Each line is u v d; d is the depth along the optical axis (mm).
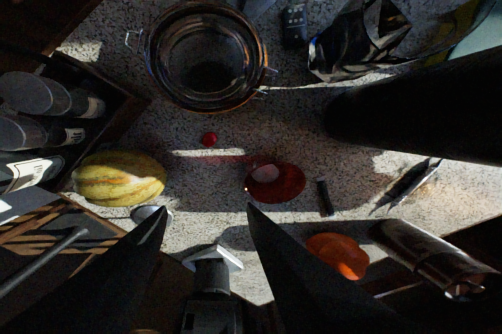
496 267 408
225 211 278
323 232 279
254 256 320
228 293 248
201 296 240
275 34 185
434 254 215
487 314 1390
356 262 234
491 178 259
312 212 281
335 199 271
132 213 278
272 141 232
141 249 60
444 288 197
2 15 266
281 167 248
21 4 267
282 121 222
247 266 330
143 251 62
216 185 259
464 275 189
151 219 73
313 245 262
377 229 283
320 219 286
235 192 264
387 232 269
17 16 277
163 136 228
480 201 275
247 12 165
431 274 209
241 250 313
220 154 239
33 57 108
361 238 304
